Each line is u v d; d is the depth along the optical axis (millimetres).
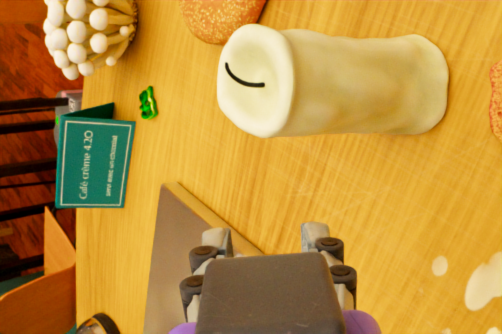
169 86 396
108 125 430
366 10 262
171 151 416
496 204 244
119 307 566
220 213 392
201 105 375
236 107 190
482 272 259
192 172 403
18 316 1630
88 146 434
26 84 2943
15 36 2932
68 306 1870
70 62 386
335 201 312
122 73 440
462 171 252
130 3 388
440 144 256
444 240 269
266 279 114
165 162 426
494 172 241
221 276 116
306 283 113
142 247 491
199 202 400
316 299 106
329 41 186
